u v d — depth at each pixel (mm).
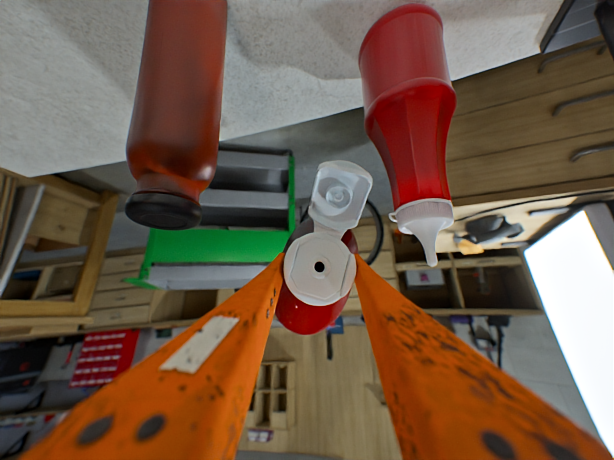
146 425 57
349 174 144
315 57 303
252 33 281
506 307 2589
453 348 80
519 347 2490
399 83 235
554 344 2444
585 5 270
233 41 288
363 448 2563
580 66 854
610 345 782
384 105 240
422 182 219
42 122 400
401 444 76
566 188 743
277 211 1796
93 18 276
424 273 2468
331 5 261
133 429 57
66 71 327
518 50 313
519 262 2267
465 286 2724
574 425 60
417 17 253
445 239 1082
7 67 329
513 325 2545
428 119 230
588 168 763
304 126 1536
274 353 3039
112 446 55
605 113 796
